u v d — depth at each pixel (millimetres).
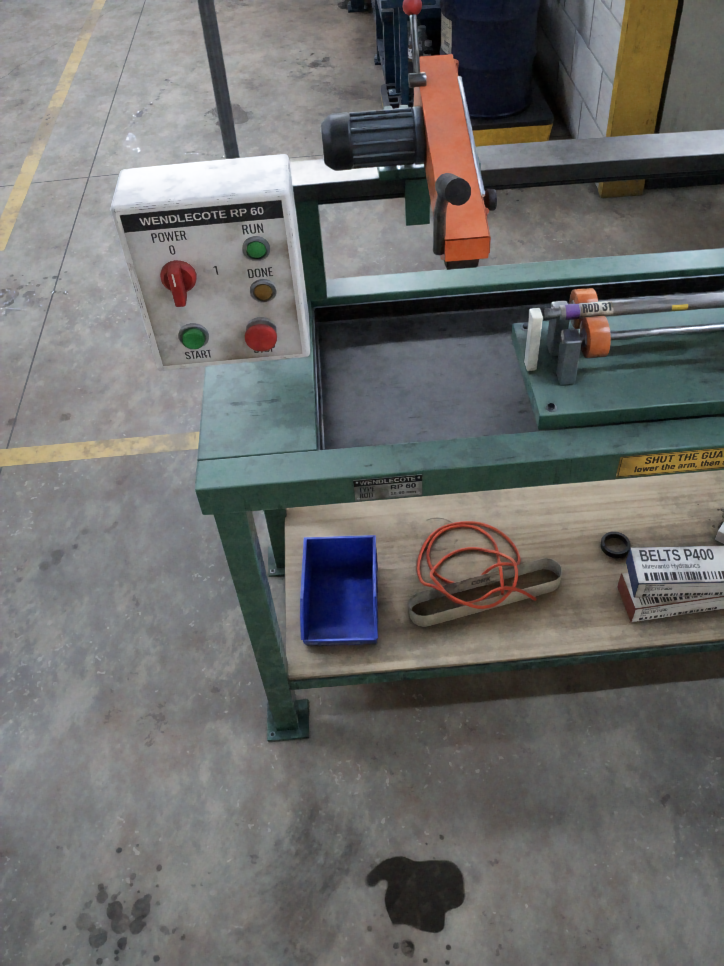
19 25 4795
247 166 980
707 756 1746
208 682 1931
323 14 4587
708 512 1918
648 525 1904
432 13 3466
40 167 3607
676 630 1723
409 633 1756
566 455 1248
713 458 1266
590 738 1790
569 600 1786
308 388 1376
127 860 1674
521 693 1869
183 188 956
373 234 3101
